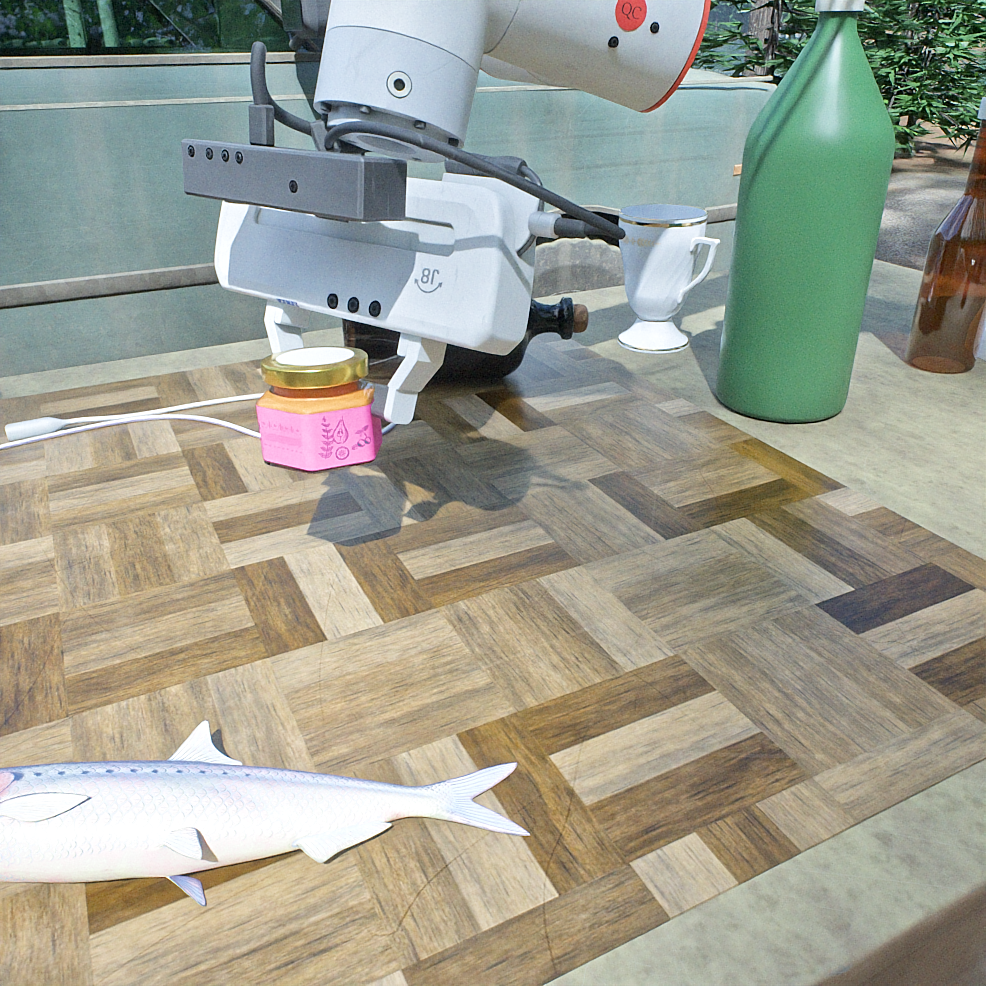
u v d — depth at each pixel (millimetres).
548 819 348
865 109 599
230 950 299
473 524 557
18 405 743
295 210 388
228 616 471
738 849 334
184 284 2126
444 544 536
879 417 711
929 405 732
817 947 300
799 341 663
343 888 320
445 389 769
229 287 495
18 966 294
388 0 401
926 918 311
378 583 498
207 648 446
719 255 2877
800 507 574
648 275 824
